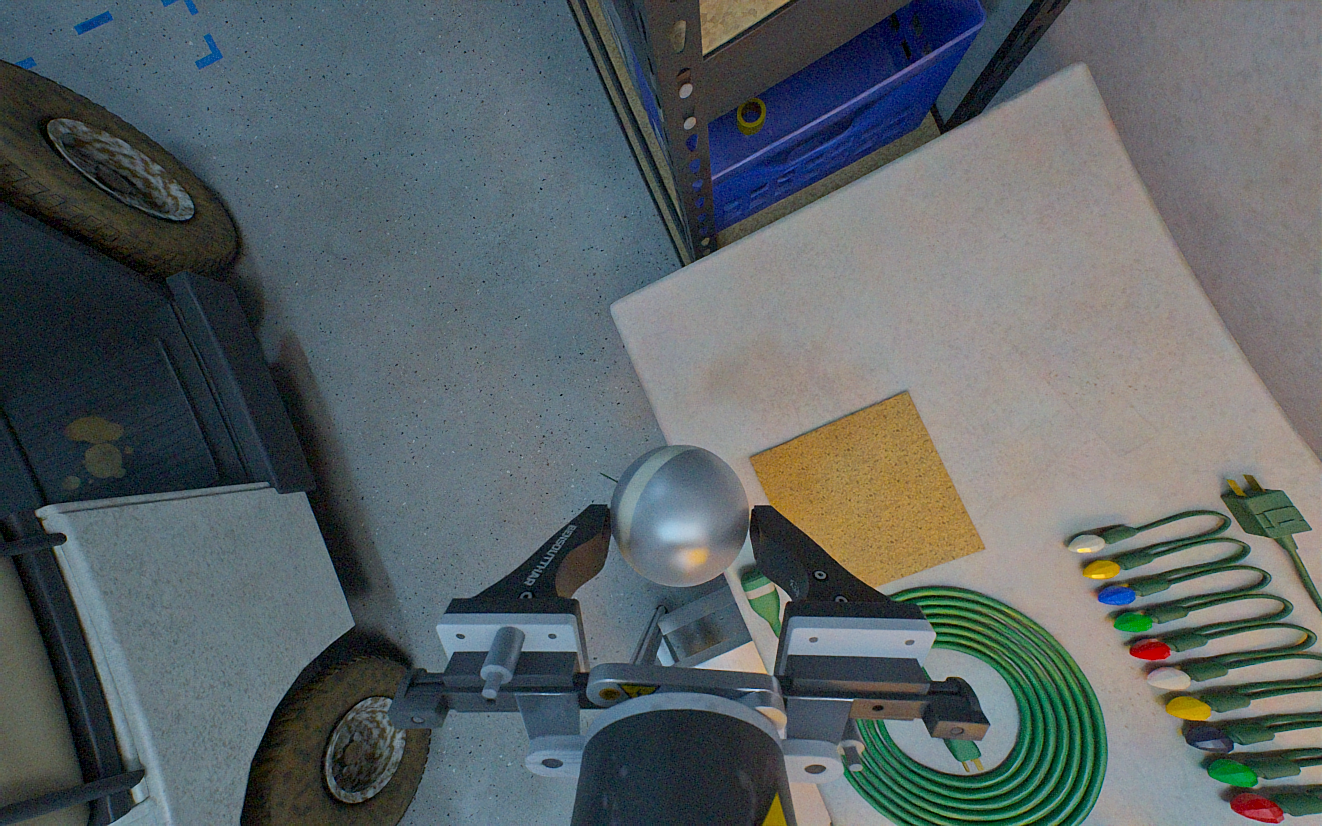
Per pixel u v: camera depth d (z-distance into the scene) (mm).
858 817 531
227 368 1211
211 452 1201
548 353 1368
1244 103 440
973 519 513
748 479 550
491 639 140
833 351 536
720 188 646
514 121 1385
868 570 526
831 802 536
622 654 1330
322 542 1242
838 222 536
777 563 186
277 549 1133
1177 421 488
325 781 1109
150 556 935
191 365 1220
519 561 1379
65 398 1257
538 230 1373
